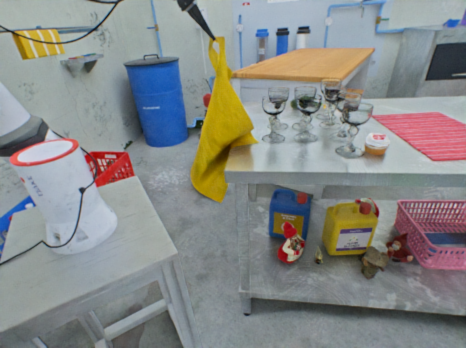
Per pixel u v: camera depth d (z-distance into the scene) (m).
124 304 1.263
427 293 1.000
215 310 1.206
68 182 0.489
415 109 1.067
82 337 1.140
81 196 0.510
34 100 1.734
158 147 2.859
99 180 1.814
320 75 1.287
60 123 1.960
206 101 2.815
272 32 2.607
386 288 1.030
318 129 0.952
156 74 2.446
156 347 1.083
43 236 0.596
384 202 1.486
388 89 2.711
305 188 1.638
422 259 1.098
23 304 0.448
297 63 1.650
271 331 1.108
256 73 1.444
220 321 1.160
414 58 2.244
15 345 0.434
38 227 0.625
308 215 1.171
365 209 1.083
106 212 0.585
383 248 1.202
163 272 0.534
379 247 1.209
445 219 1.297
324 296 1.019
